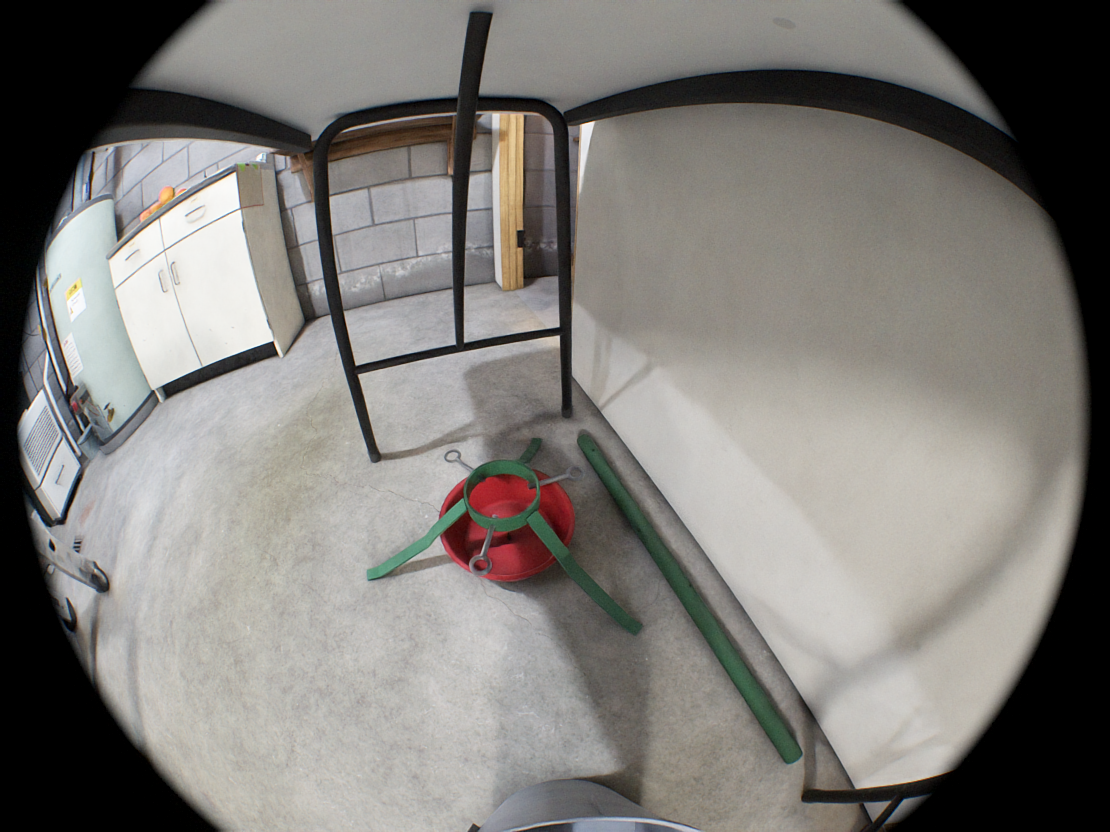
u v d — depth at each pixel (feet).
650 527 1.873
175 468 1.906
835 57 0.203
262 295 3.012
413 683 1.174
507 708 1.134
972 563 0.323
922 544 0.548
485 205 4.693
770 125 0.737
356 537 1.802
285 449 2.329
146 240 1.425
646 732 1.022
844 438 0.879
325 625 1.314
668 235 1.514
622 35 0.458
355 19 0.232
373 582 1.586
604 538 1.921
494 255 5.293
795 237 0.875
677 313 1.633
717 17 0.265
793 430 1.104
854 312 0.750
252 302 2.934
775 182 0.851
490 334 3.965
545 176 4.701
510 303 4.789
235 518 1.704
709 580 1.668
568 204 1.603
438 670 1.252
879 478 0.743
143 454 1.908
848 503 0.874
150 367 2.324
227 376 3.278
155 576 1.012
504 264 4.964
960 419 0.429
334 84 0.540
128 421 2.054
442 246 4.862
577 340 2.922
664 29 0.385
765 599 1.310
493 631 1.453
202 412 2.637
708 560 1.773
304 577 1.512
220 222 2.108
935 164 0.253
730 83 0.553
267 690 0.875
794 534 1.138
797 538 1.122
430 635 1.397
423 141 3.605
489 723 1.063
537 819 0.362
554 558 1.522
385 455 2.374
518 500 2.054
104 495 1.181
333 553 1.684
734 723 0.978
